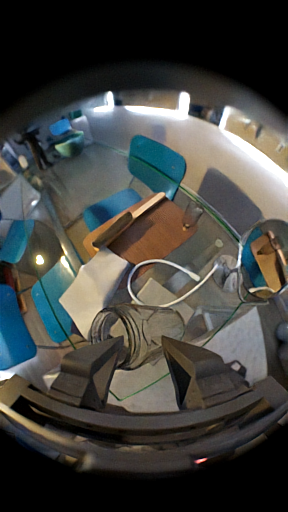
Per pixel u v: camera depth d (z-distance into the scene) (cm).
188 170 102.0
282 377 61.4
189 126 60.5
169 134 80.6
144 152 46.3
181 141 79.2
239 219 92.1
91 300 29.5
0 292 38.8
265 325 86.6
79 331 28.2
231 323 36.7
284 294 78.0
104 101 70.9
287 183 35.2
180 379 7.1
